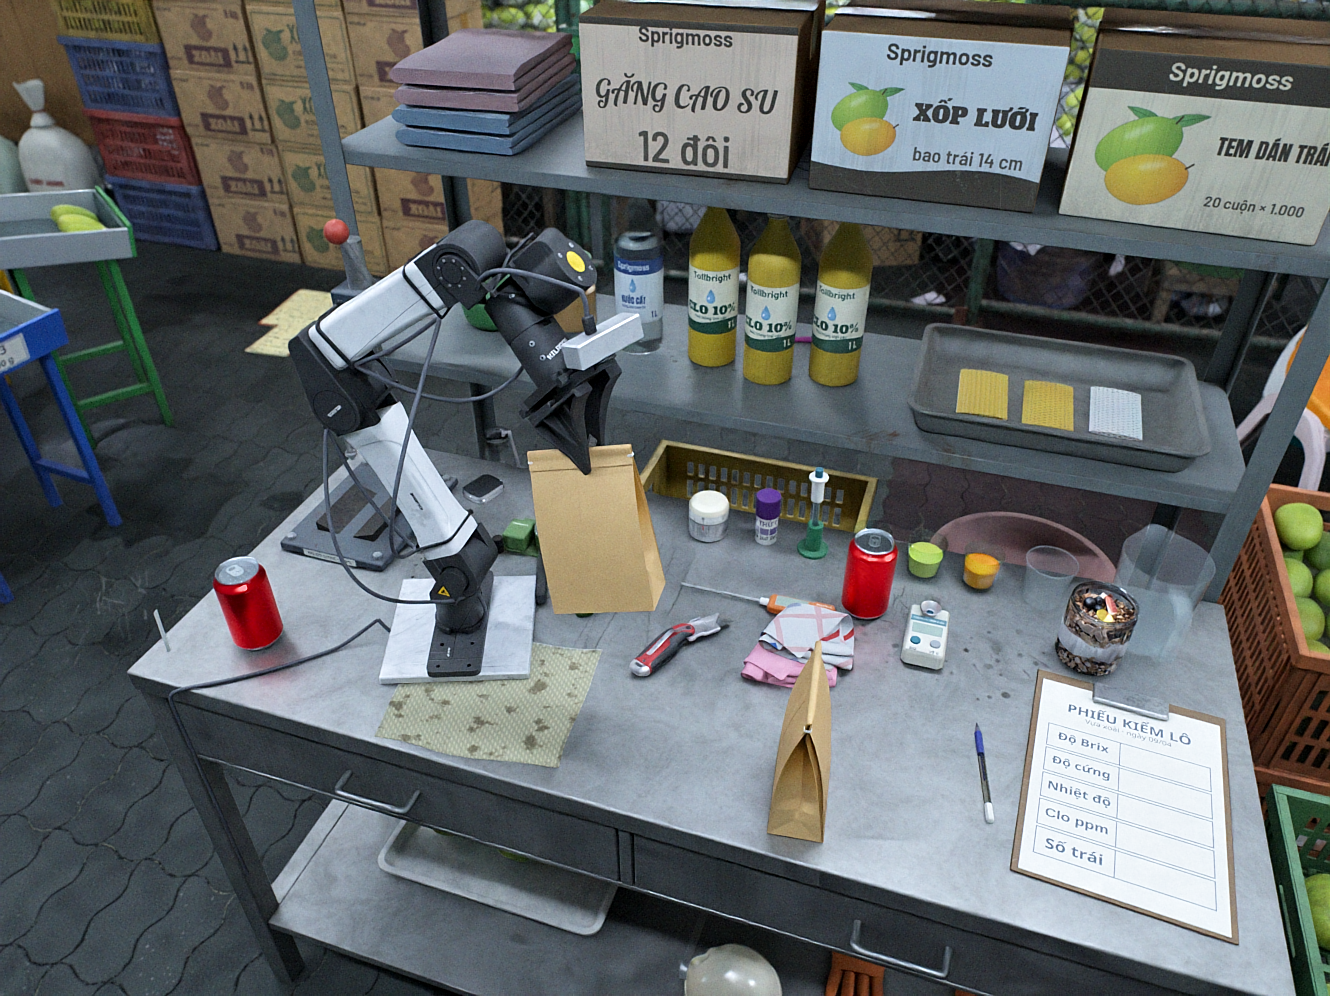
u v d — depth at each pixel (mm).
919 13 1290
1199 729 1213
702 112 1318
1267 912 1024
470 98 1409
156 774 2136
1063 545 1812
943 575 1452
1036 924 1013
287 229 4254
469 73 1385
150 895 1906
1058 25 1230
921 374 1540
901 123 1245
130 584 2634
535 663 1307
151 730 2234
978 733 1204
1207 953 988
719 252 1526
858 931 1098
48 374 2533
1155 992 1015
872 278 4223
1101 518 2869
